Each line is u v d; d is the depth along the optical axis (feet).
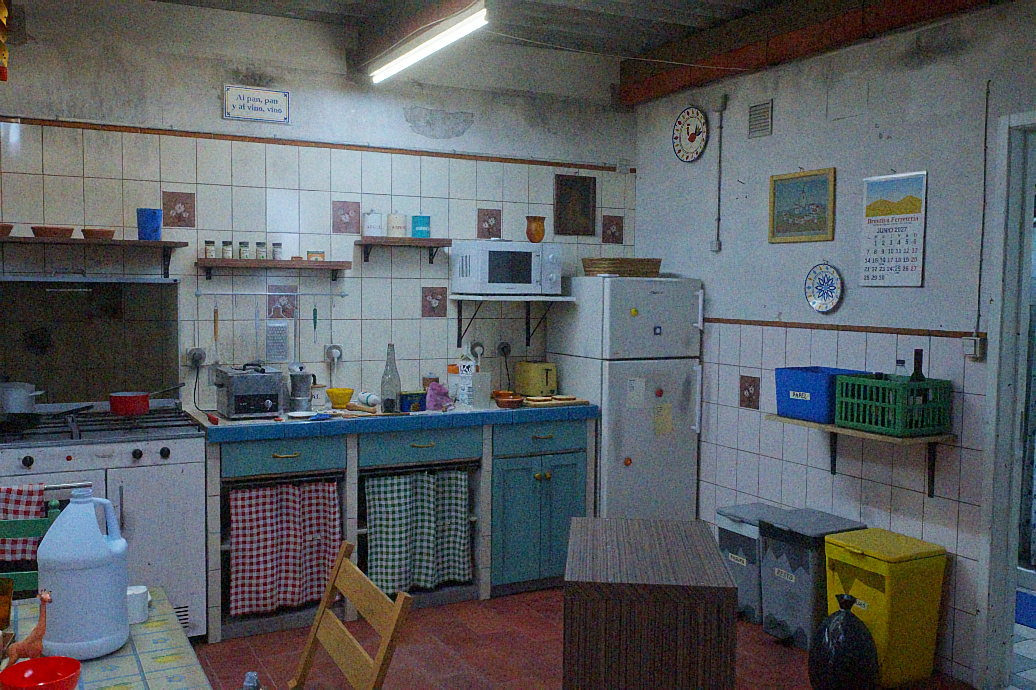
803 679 11.556
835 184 13.171
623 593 7.007
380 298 15.228
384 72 13.845
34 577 7.725
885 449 12.503
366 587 6.512
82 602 5.679
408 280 15.435
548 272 15.272
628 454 15.155
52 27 12.806
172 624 6.352
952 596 11.644
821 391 12.244
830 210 13.193
